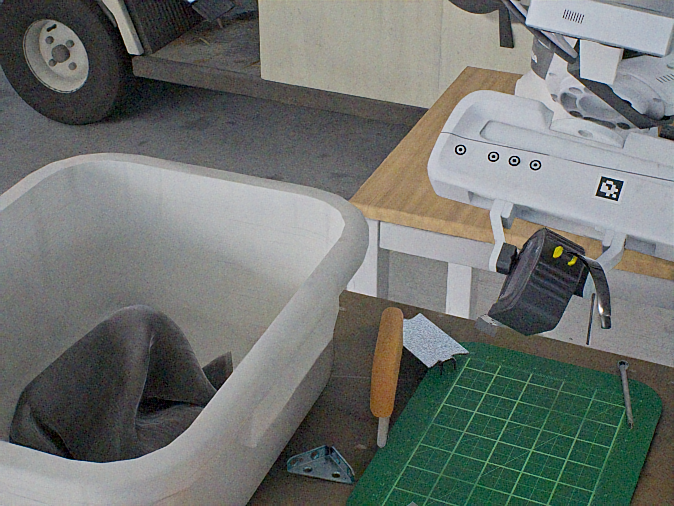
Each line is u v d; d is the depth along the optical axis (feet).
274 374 2.460
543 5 2.530
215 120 12.604
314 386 2.980
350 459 2.872
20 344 3.090
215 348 3.227
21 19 11.988
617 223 2.720
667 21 2.451
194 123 12.542
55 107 12.344
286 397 2.572
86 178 3.206
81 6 11.649
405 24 10.247
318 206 3.020
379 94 10.668
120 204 3.246
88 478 2.140
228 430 2.288
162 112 12.773
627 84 2.799
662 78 2.709
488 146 2.844
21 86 12.391
